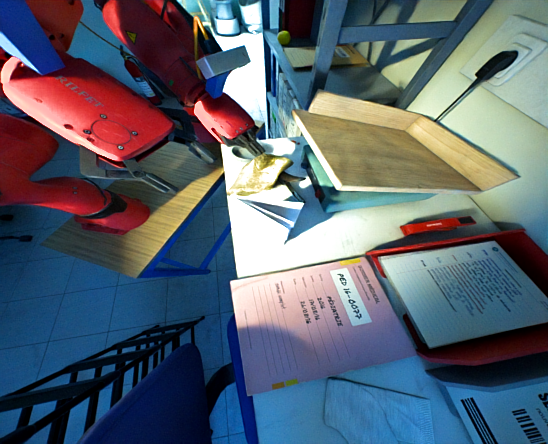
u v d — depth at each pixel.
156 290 1.030
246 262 0.409
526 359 0.307
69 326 0.942
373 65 0.741
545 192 0.373
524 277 0.372
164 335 0.704
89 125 0.169
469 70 0.433
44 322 0.951
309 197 0.499
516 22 0.349
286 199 0.495
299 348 0.320
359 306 0.354
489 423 0.279
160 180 0.212
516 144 0.398
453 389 0.298
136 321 0.954
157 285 1.043
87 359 0.584
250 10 2.725
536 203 0.389
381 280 0.390
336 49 0.768
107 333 0.927
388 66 0.673
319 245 0.429
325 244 0.431
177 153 0.765
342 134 0.380
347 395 0.296
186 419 0.299
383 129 0.474
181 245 1.164
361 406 0.289
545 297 0.353
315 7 0.754
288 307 0.353
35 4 0.131
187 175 0.704
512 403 0.290
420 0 0.519
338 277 0.381
